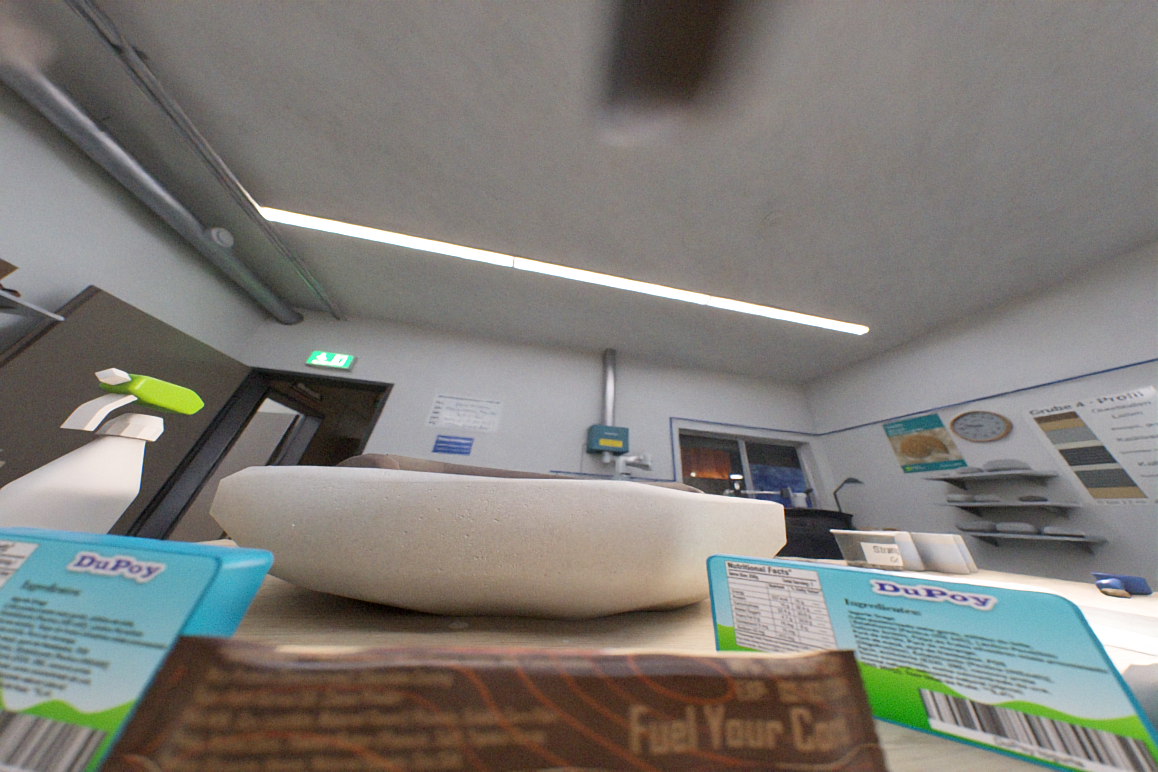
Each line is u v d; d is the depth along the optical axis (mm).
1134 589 539
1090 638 129
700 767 74
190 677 74
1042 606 138
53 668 101
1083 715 122
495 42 1179
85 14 1121
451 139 1501
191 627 104
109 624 107
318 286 2484
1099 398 1875
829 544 1433
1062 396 2007
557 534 214
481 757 70
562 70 1244
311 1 1107
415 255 2218
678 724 77
